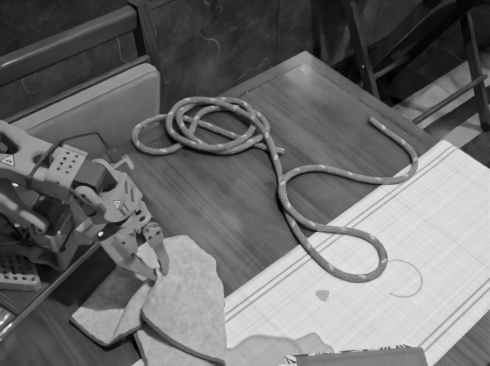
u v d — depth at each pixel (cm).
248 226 96.7
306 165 106.2
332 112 116.0
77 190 70.0
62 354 81.0
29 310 84.4
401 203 100.9
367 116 115.5
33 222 74.5
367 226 97.3
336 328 84.9
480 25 275.0
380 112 116.5
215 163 105.8
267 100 117.7
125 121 119.5
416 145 110.6
